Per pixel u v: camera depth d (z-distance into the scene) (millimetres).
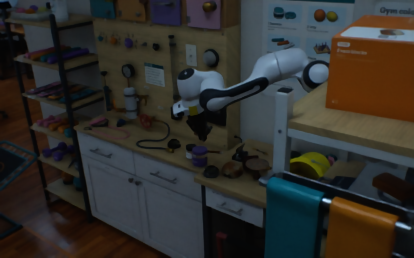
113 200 2701
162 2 2061
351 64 851
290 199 853
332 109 909
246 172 1936
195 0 1994
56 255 2704
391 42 795
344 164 1318
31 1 3092
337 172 1275
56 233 2913
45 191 3266
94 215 2917
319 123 843
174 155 2225
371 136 779
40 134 4486
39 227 2983
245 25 2049
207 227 2036
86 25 2801
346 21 1741
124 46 2445
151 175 2342
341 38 842
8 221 3064
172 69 2275
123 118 2703
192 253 2384
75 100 2735
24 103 2951
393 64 808
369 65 833
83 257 2677
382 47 807
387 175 1047
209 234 2059
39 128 2981
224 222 2364
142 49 2362
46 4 2924
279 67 1483
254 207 1771
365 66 838
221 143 2252
